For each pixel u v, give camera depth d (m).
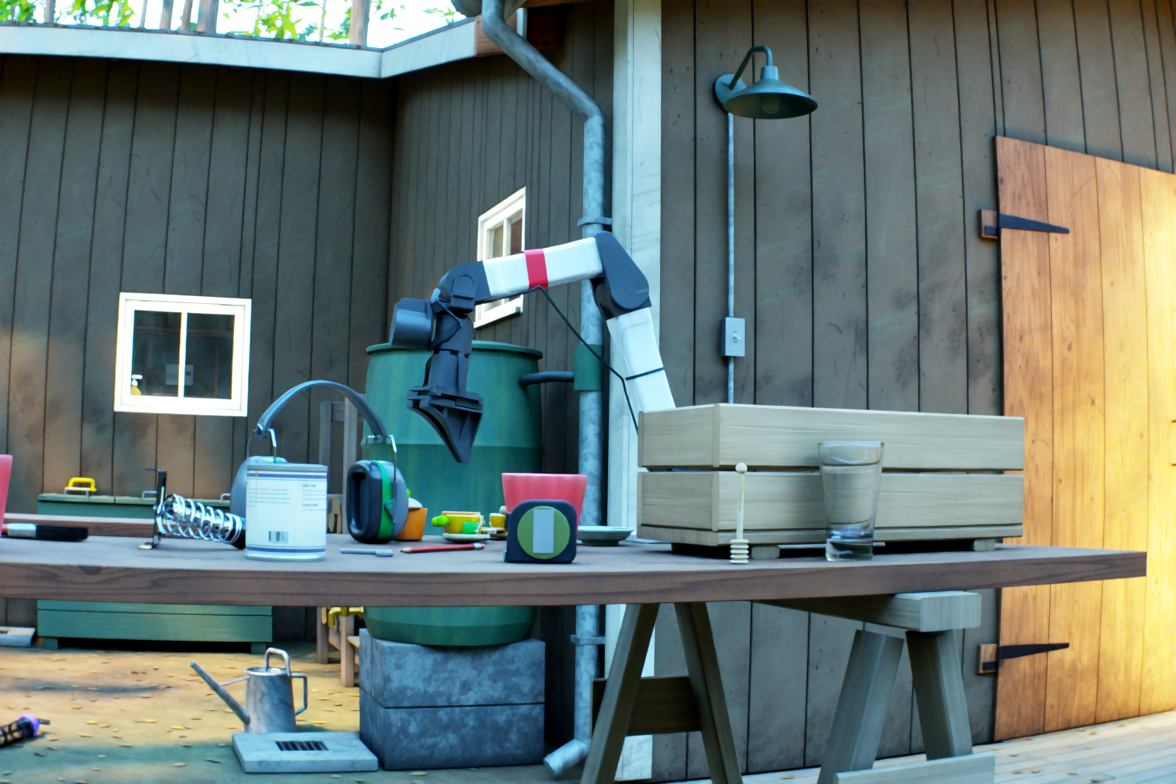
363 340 6.669
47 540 1.416
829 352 3.853
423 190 6.072
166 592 1.123
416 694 3.672
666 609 3.606
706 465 1.516
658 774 3.565
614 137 3.725
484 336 4.968
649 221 3.643
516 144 4.693
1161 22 4.551
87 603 5.620
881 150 3.977
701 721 2.114
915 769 1.397
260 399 6.452
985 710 3.999
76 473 6.079
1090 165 4.294
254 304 6.470
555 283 1.941
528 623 3.832
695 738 3.613
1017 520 1.687
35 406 6.021
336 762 3.570
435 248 5.783
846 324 3.882
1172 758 3.539
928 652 1.447
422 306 1.874
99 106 6.220
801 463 1.536
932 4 4.105
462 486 3.686
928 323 3.997
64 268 6.116
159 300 6.301
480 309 5.082
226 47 6.170
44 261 6.078
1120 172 4.351
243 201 6.481
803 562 1.441
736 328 3.694
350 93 6.720
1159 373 4.357
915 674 1.481
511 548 1.375
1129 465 4.270
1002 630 4.014
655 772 3.562
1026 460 4.088
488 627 3.698
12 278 6.011
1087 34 4.377
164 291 6.302
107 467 6.140
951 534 1.633
